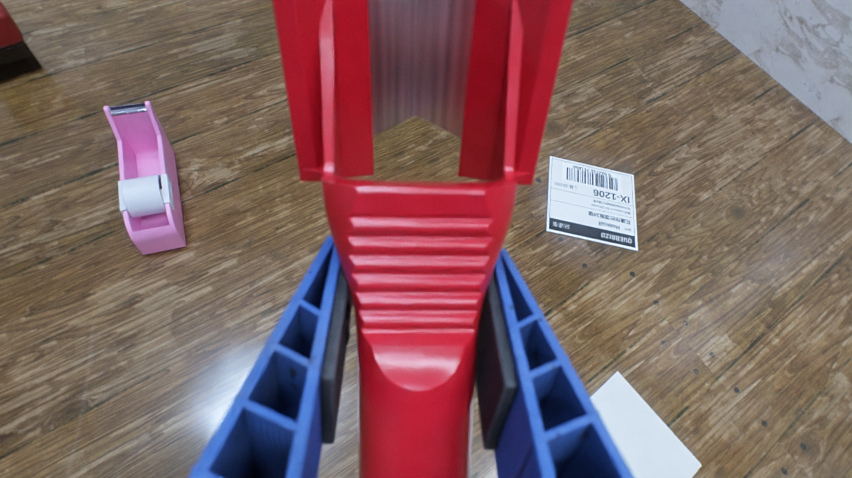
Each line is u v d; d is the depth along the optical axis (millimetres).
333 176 81
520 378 71
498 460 79
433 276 79
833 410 468
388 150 532
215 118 517
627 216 537
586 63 647
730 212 564
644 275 507
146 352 400
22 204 442
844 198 603
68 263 423
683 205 558
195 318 418
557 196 535
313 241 468
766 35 675
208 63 550
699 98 649
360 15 80
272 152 508
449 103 97
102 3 568
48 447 359
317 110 83
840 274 546
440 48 92
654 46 685
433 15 89
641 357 463
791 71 671
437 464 83
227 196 477
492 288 87
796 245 556
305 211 482
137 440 370
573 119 596
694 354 473
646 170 575
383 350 79
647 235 531
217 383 397
